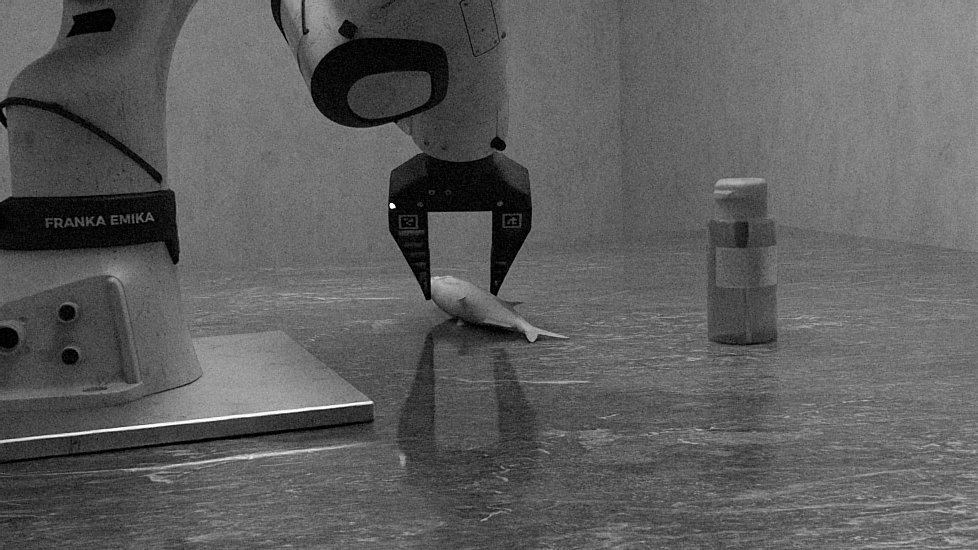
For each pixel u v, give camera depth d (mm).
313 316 1375
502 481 745
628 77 2772
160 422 853
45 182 924
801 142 2184
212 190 2550
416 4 1062
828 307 1326
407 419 903
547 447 817
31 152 926
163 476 779
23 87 926
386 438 852
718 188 1139
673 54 2579
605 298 1436
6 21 2394
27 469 804
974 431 822
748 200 1140
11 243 927
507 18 1101
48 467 807
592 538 642
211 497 732
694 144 2526
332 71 1060
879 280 1508
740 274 1126
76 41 958
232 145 2553
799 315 1283
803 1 2149
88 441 835
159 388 946
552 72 2759
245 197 2572
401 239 1277
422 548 636
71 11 984
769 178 2284
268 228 2594
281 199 2596
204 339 1166
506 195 1227
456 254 1919
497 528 662
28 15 2406
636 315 1314
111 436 840
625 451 801
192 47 2509
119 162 932
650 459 781
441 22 1069
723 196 1132
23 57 2410
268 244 2597
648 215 2731
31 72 931
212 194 2550
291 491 739
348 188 2639
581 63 2778
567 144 2787
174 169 2522
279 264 1864
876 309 1304
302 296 1529
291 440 855
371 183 2654
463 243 2733
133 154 937
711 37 2436
